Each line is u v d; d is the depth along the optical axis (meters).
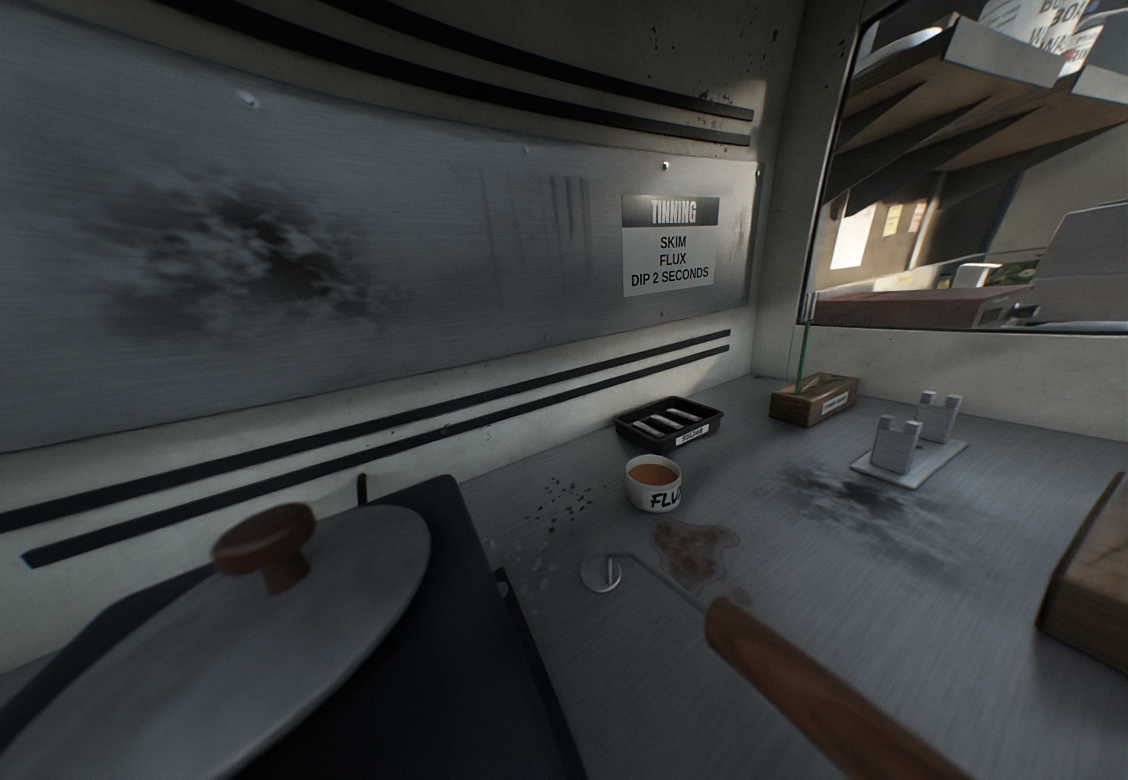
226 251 0.246
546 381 0.411
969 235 1.569
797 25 0.500
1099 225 0.734
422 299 0.316
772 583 0.236
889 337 0.484
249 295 0.256
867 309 0.672
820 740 0.108
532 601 0.235
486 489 0.366
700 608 0.155
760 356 0.643
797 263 0.555
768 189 0.560
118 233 0.226
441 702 0.106
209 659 0.116
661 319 0.495
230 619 0.127
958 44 0.447
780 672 0.119
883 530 0.275
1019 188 1.235
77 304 0.225
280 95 0.245
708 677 0.188
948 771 0.095
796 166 0.531
